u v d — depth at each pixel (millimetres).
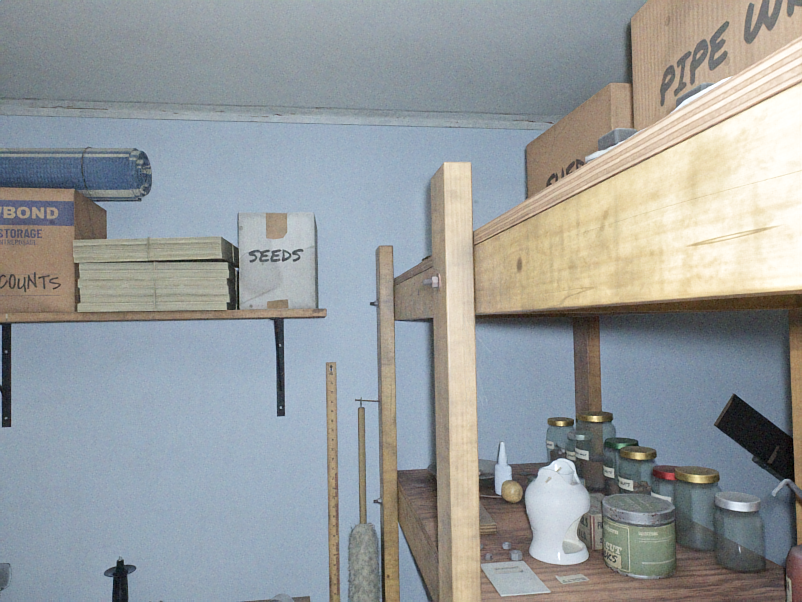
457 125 1697
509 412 1698
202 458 1577
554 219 517
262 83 1452
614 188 413
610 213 419
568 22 1184
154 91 1488
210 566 1571
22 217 1289
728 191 300
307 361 1624
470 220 776
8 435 1514
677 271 343
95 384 1546
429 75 1424
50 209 1300
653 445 1755
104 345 1553
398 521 1644
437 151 1693
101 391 1548
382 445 1537
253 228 1355
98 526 1536
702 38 607
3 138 1535
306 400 1620
